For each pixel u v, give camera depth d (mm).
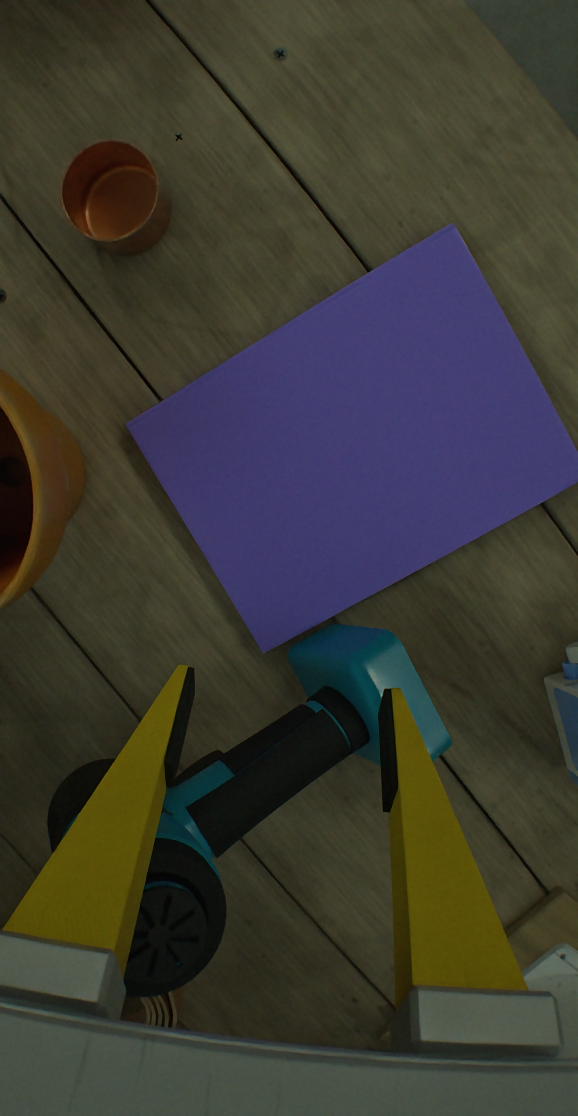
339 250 380
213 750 436
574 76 1107
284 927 453
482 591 405
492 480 383
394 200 374
